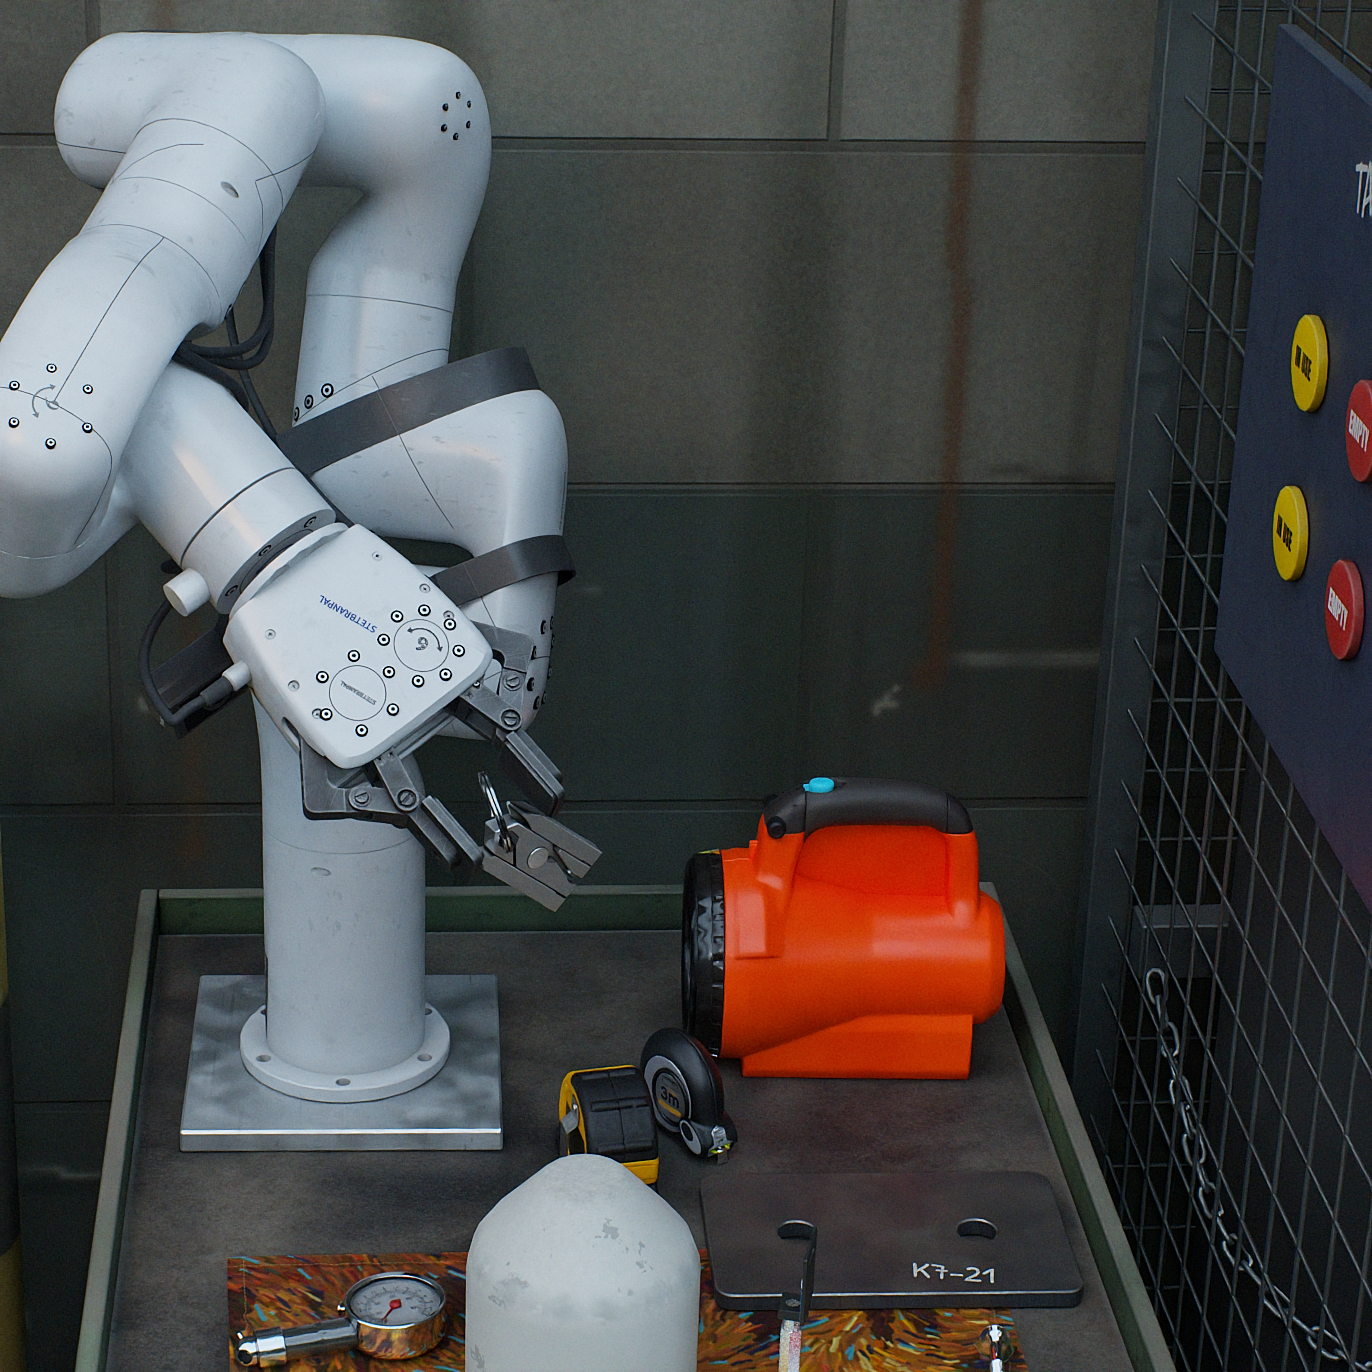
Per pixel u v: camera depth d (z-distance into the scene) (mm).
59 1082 2258
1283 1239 2018
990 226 2069
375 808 1579
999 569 2159
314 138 1735
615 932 2169
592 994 2093
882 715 2194
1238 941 2013
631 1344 1591
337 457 1848
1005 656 2182
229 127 1688
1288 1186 2004
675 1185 1891
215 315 1653
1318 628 1633
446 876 2217
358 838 1888
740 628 2163
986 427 2120
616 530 2130
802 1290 1587
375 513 1858
